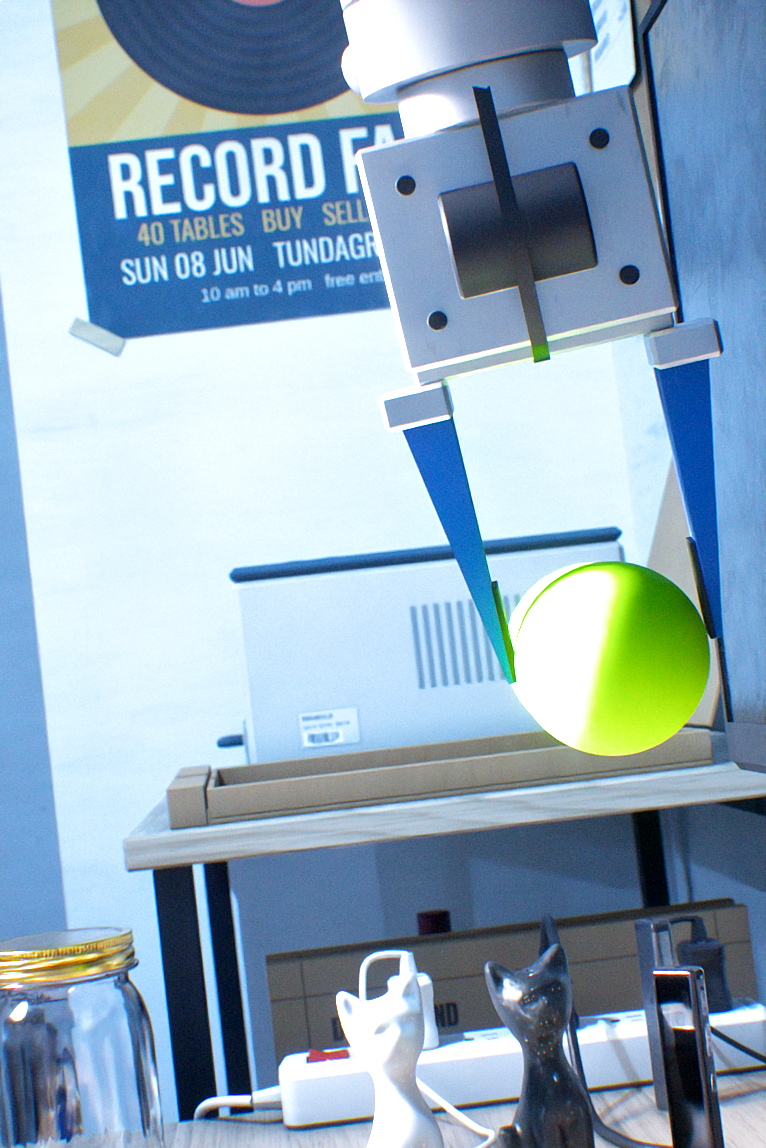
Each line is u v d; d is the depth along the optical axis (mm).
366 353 2139
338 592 1680
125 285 2125
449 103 596
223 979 2002
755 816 1737
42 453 2110
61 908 3899
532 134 600
